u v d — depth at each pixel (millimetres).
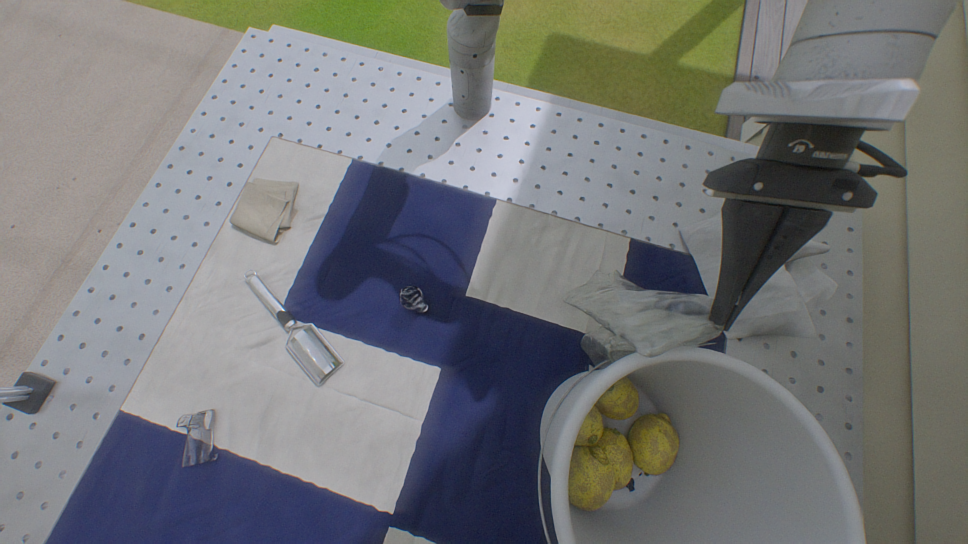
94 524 549
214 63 1783
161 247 682
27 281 1458
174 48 1813
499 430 584
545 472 566
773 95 205
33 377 602
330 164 732
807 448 340
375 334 631
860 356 616
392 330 632
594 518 503
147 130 1669
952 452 546
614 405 516
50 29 1855
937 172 686
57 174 1603
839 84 185
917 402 603
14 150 1641
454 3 501
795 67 224
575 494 462
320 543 540
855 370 609
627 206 701
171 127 1673
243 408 596
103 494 561
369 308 644
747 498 408
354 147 744
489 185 716
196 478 566
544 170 726
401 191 713
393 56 818
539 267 665
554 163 730
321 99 780
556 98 781
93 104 1714
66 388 608
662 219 693
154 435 585
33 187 1585
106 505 556
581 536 406
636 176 720
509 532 543
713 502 448
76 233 1519
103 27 1856
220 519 550
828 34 209
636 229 687
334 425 588
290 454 576
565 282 656
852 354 617
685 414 509
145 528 547
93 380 611
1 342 1387
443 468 568
